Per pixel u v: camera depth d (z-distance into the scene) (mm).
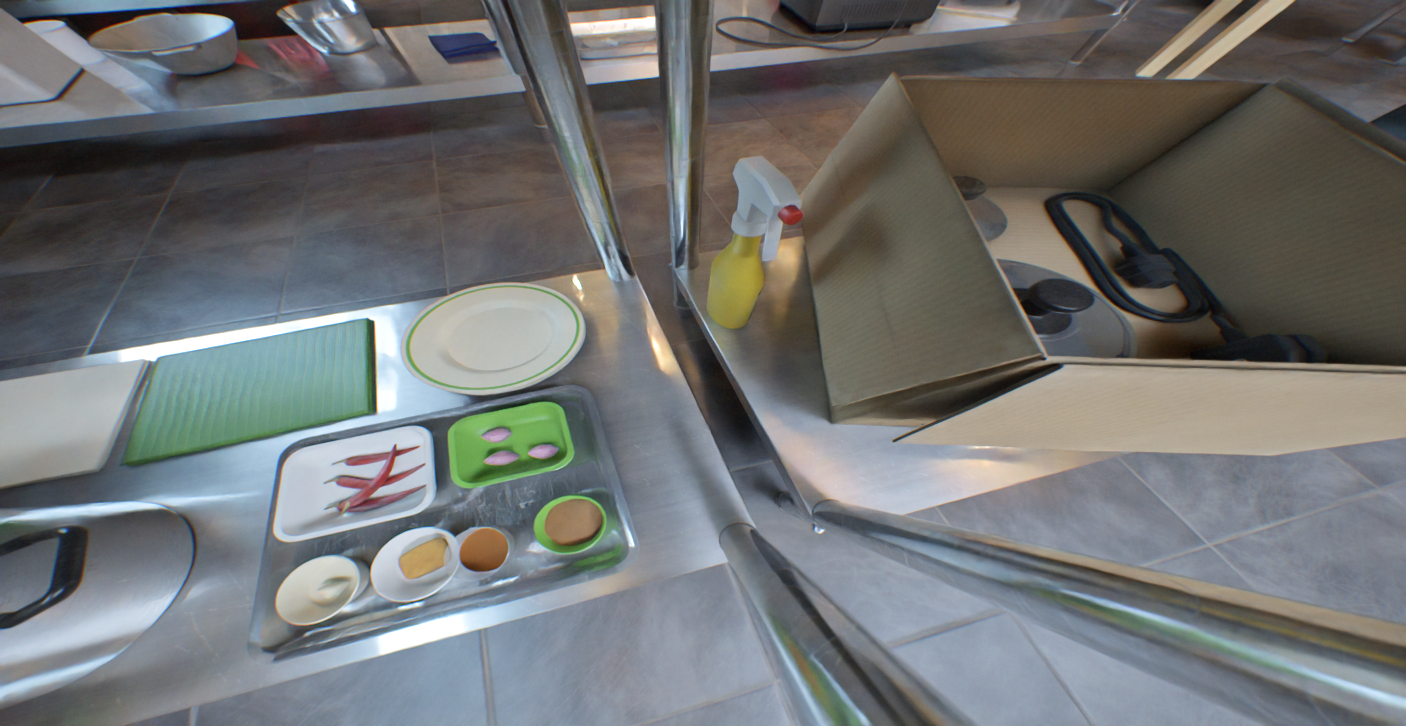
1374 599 483
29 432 407
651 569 341
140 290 772
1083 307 263
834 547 516
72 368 456
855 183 336
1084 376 172
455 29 1032
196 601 329
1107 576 117
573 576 320
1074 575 124
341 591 324
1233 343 276
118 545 307
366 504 360
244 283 782
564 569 336
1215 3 1089
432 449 370
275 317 733
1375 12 1596
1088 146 372
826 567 503
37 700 294
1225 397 187
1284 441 257
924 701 85
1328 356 272
